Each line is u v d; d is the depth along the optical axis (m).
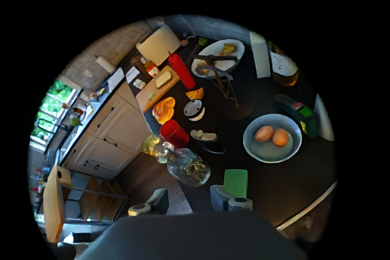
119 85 1.271
